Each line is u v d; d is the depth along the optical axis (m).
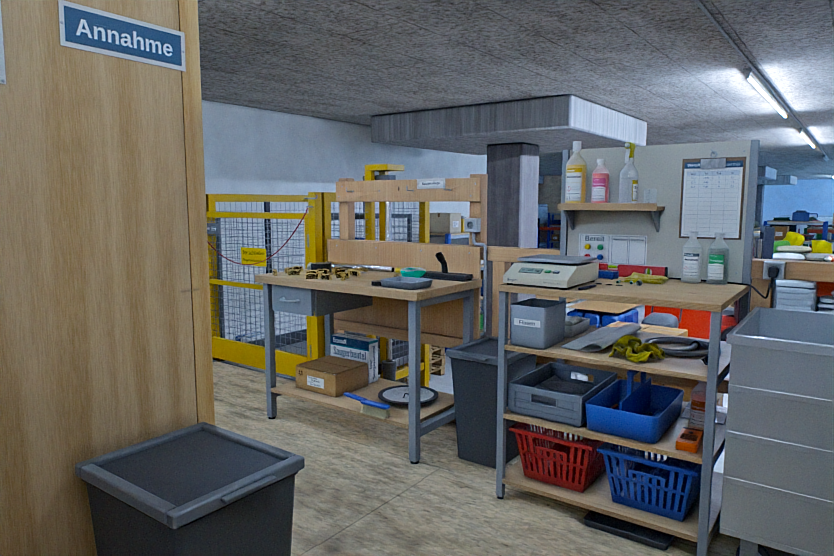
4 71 1.317
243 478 1.387
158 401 1.669
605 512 2.184
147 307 1.623
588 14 3.733
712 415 1.939
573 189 2.641
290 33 4.150
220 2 3.507
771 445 1.848
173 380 1.701
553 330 2.331
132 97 1.550
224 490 1.330
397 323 3.479
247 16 3.771
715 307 1.897
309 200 3.728
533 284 2.266
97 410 1.535
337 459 2.826
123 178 1.546
